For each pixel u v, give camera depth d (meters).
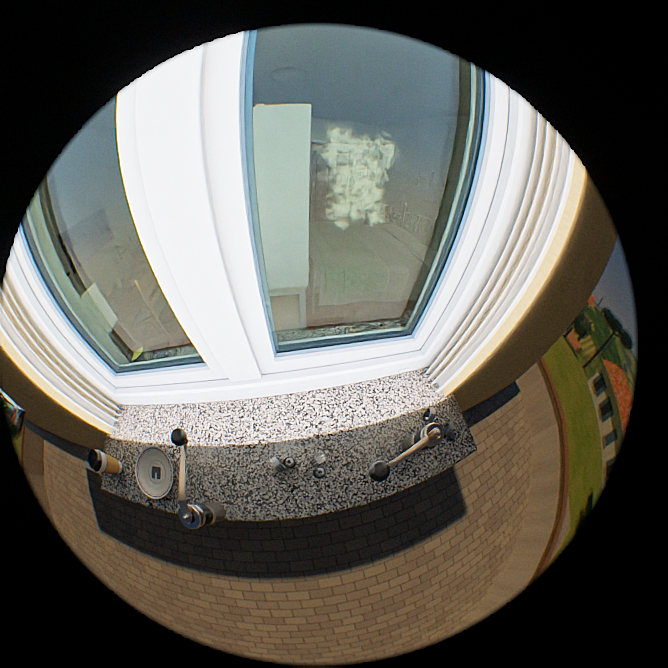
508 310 0.241
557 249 0.111
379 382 0.521
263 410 0.459
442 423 0.434
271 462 0.348
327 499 0.327
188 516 0.186
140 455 0.310
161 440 0.368
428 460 0.372
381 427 0.437
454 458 0.366
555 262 0.126
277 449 0.398
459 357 0.411
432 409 0.427
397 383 0.519
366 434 0.427
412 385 0.514
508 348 0.347
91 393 0.289
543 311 0.247
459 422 0.430
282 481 0.350
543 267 0.153
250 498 0.316
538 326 0.313
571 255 0.109
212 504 0.268
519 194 0.132
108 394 0.345
